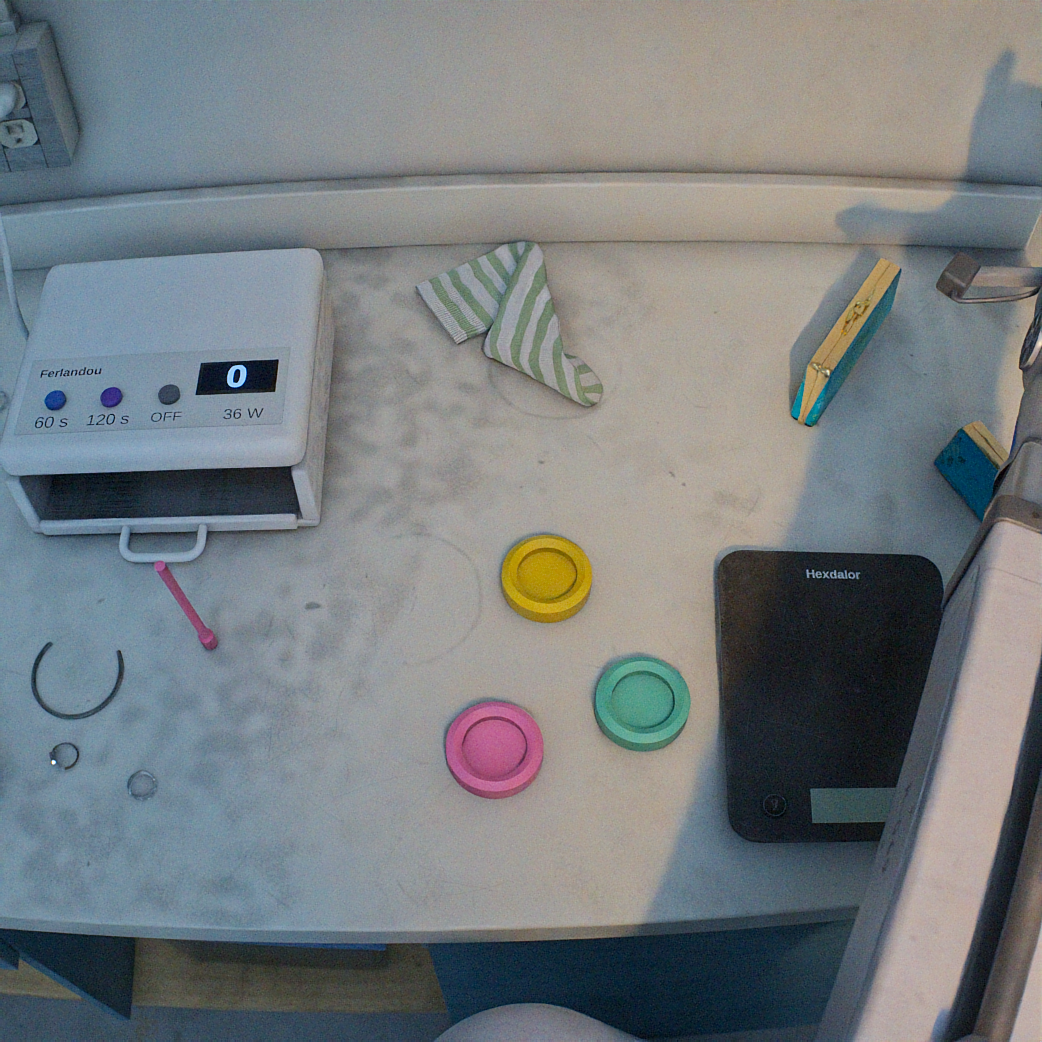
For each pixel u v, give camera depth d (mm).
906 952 423
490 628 850
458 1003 1096
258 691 820
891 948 425
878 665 814
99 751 791
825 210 1035
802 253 1063
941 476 926
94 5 845
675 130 986
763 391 972
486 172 1019
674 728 789
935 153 1005
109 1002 1256
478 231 1048
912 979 417
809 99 957
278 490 891
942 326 1017
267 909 733
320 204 1012
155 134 960
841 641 825
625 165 1017
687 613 857
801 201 1026
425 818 771
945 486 921
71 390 833
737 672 811
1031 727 470
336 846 759
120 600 858
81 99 920
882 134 988
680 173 1017
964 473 894
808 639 826
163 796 774
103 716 806
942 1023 407
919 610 838
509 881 747
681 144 999
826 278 1046
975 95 948
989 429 954
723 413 958
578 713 814
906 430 952
